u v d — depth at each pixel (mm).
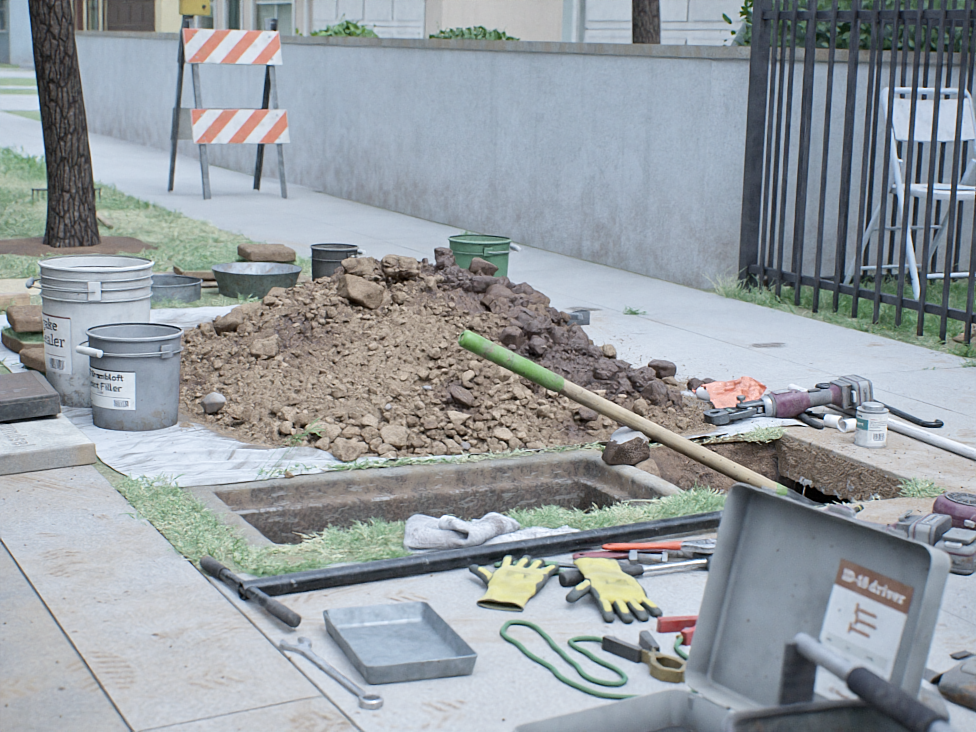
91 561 3160
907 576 2203
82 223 7759
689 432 4384
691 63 7041
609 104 7660
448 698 2532
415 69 9570
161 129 14386
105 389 4204
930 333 5922
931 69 7385
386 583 3060
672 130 7199
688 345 5618
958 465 4071
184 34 10104
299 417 4187
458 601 2973
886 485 4011
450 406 4215
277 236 8370
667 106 7225
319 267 6544
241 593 2958
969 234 7637
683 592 3058
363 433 4101
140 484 3655
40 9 7478
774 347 5627
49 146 7670
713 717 2380
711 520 3418
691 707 2417
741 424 4477
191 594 2972
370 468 3887
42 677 2613
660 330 5901
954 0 7061
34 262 7204
